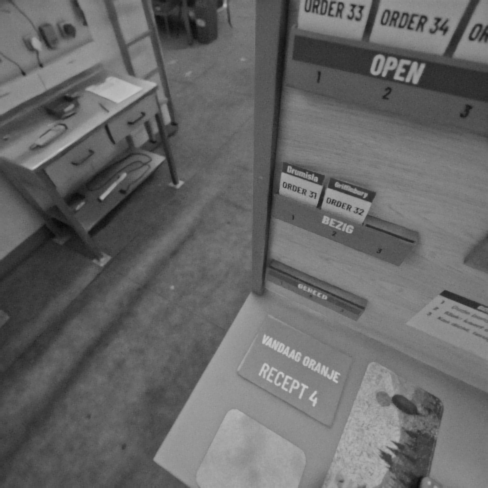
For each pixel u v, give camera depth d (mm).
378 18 344
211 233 2379
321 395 870
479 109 354
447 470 772
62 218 2078
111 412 1632
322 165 560
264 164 598
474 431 823
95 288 2086
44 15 1693
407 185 506
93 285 2100
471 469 773
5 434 1571
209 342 1861
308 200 607
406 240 561
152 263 2210
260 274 949
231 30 4952
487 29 309
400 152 471
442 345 792
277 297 1064
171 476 1468
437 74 348
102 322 1938
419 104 380
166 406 1650
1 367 1771
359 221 581
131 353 1820
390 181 516
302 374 905
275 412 850
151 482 1454
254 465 775
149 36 2469
